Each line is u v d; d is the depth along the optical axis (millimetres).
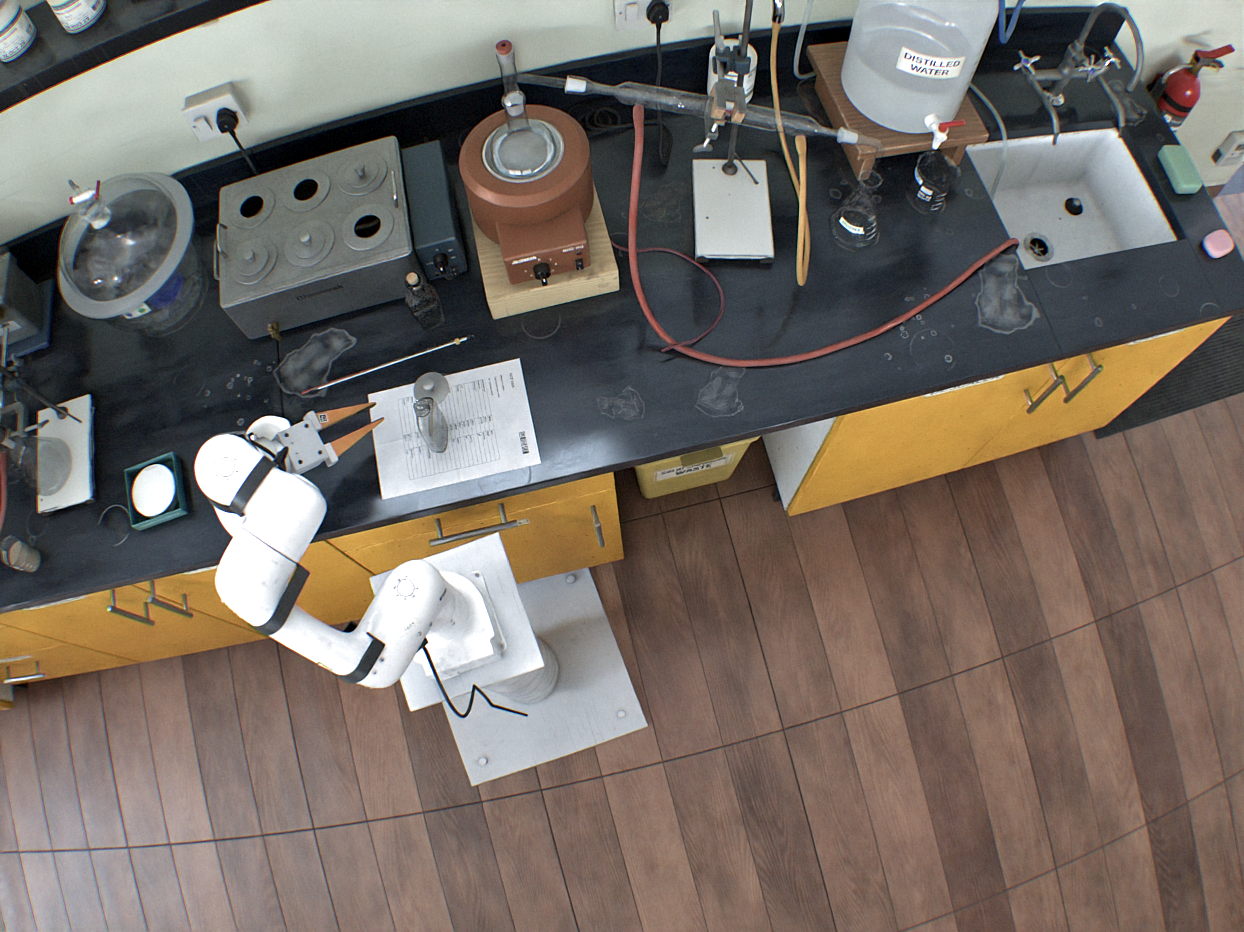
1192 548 2190
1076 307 1443
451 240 1364
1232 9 1622
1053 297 1449
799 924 1902
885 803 2000
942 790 2005
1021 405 1751
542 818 2005
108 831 1957
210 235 1518
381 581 1338
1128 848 1917
